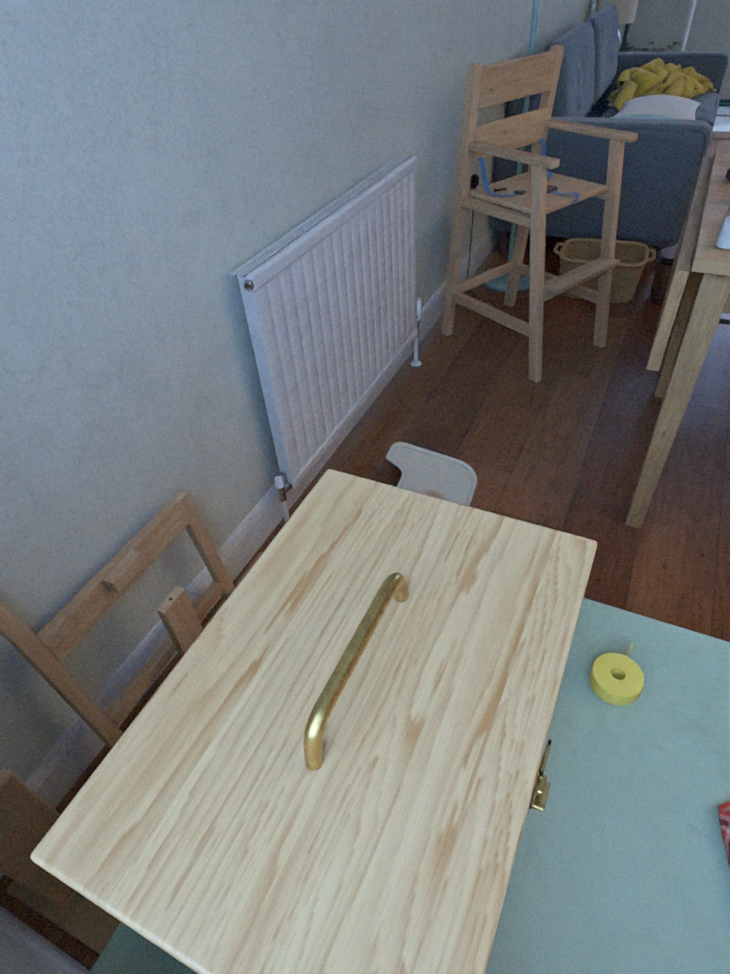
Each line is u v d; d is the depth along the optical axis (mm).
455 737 327
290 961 260
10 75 783
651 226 2617
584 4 3625
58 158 871
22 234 851
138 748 334
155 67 981
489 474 1829
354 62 1510
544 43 3045
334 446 1949
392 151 1823
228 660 371
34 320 901
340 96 1492
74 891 1056
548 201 1927
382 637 376
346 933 266
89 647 1183
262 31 1185
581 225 2733
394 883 278
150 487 1226
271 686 356
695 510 1661
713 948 385
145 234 1049
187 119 1069
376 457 1924
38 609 1046
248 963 260
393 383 2233
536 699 339
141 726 343
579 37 2742
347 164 1605
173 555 1352
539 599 389
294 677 360
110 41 898
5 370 879
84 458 1053
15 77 789
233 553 1553
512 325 2142
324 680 357
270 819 302
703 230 1210
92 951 1014
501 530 436
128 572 1063
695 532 1603
